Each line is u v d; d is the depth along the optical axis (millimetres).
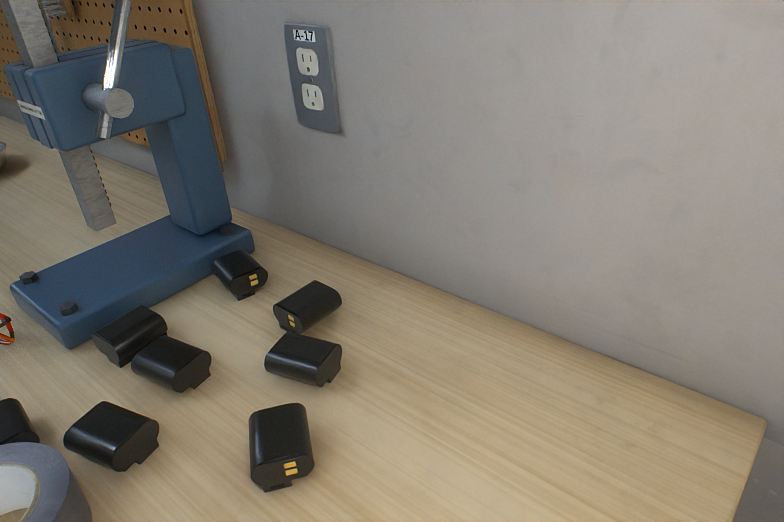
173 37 749
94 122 582
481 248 594
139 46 609
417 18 521
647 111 427
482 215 574
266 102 721
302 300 600
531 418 486
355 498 430
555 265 543
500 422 484
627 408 488
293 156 734
